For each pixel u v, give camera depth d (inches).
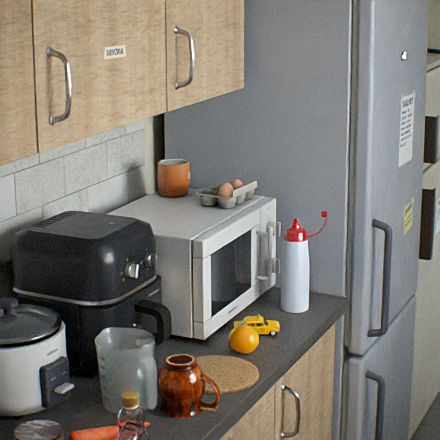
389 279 105.22
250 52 104.01
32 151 70.74
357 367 107.79
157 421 77.15
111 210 105.13
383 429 119.56
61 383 77.34
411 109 114.55
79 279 82.16
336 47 99.94
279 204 106.94
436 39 150.42
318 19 100.00
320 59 100.97
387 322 106.52
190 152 109.93
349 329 107.24
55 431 73.74
